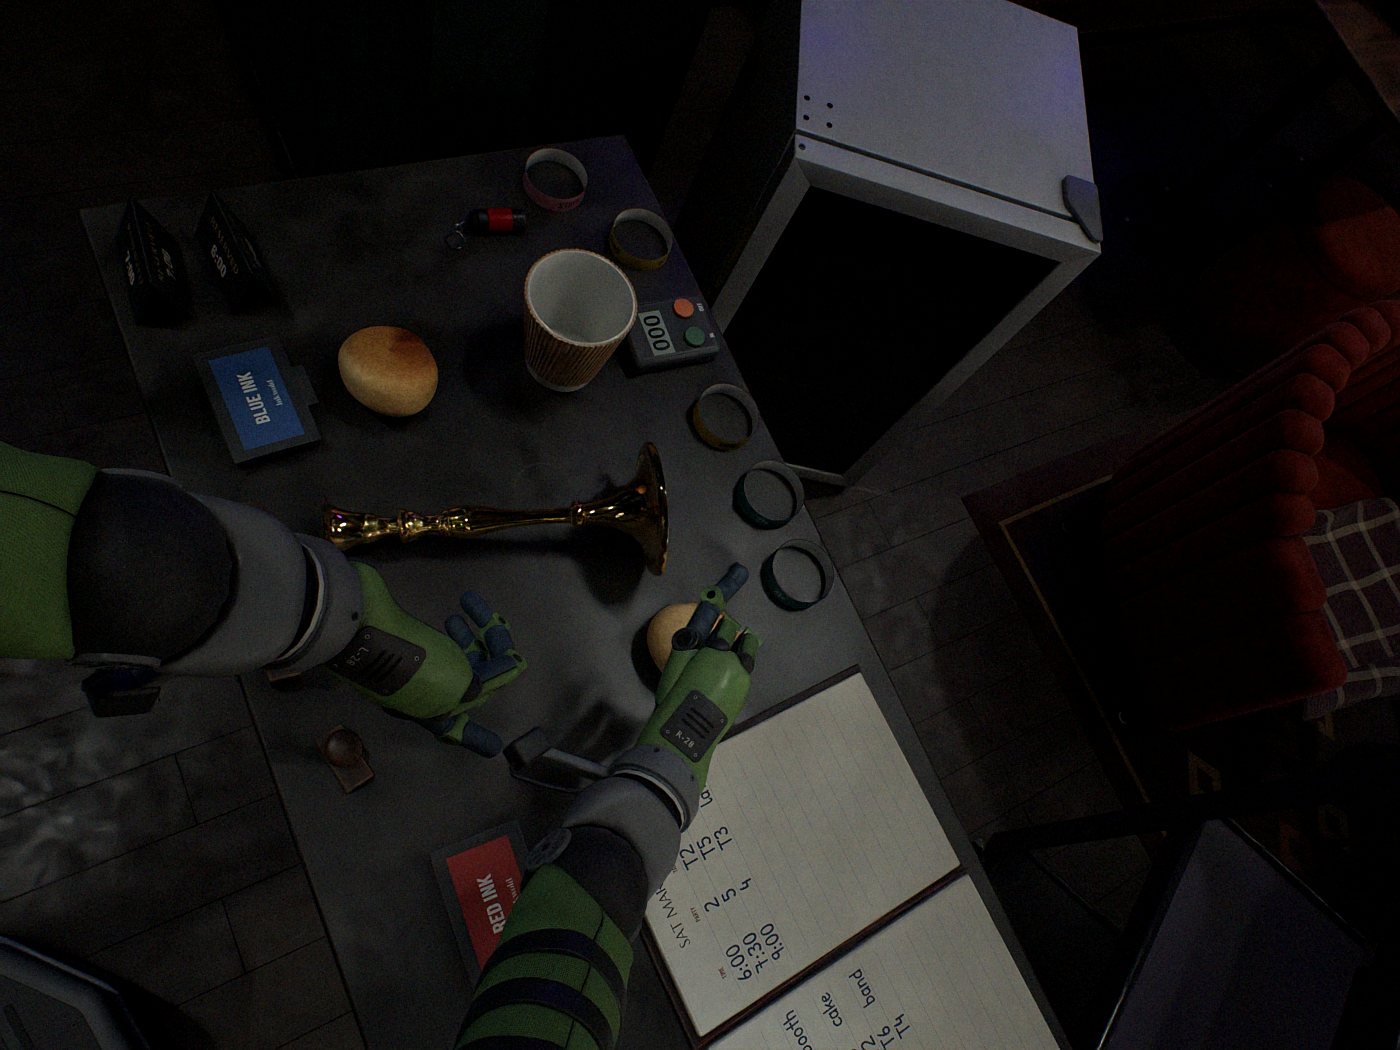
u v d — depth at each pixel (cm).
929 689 206.6
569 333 100.2
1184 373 268.3
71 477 36.4
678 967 80.9
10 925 141.6
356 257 95.6
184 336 87.2
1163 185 293.9
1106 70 306.0
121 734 154.7
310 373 89.9
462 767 82.3
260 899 153.1
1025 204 141.6
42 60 190.0
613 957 52.8
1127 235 280.2
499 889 78.2
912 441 228.5
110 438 169.7
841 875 88.3
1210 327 267.4
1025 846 169.1
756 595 97.2
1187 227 290.1
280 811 158.3
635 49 130.6
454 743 60.1
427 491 89.7
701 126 241.3
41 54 190.4
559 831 60.5
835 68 137.6
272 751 77.9
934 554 219.3
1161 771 218.4
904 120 138.6
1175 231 286.6
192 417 85.0
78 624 36.8
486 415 94.3
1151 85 311.2
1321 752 236.0
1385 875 229.3
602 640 90.2
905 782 93.7
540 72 126.8
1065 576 229.0
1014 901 174.4
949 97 143.6
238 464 84.1
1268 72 337.0
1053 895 177.3
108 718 154.9
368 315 93.9
